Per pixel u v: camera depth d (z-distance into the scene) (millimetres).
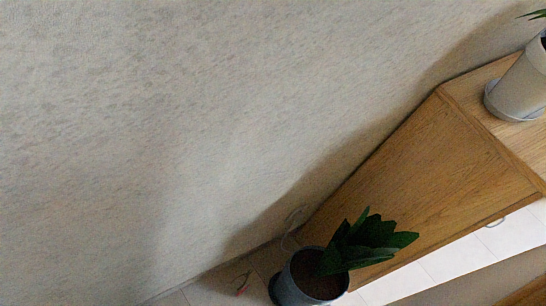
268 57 481
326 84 612
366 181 1124
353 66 602
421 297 610
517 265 443
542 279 320
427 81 805
